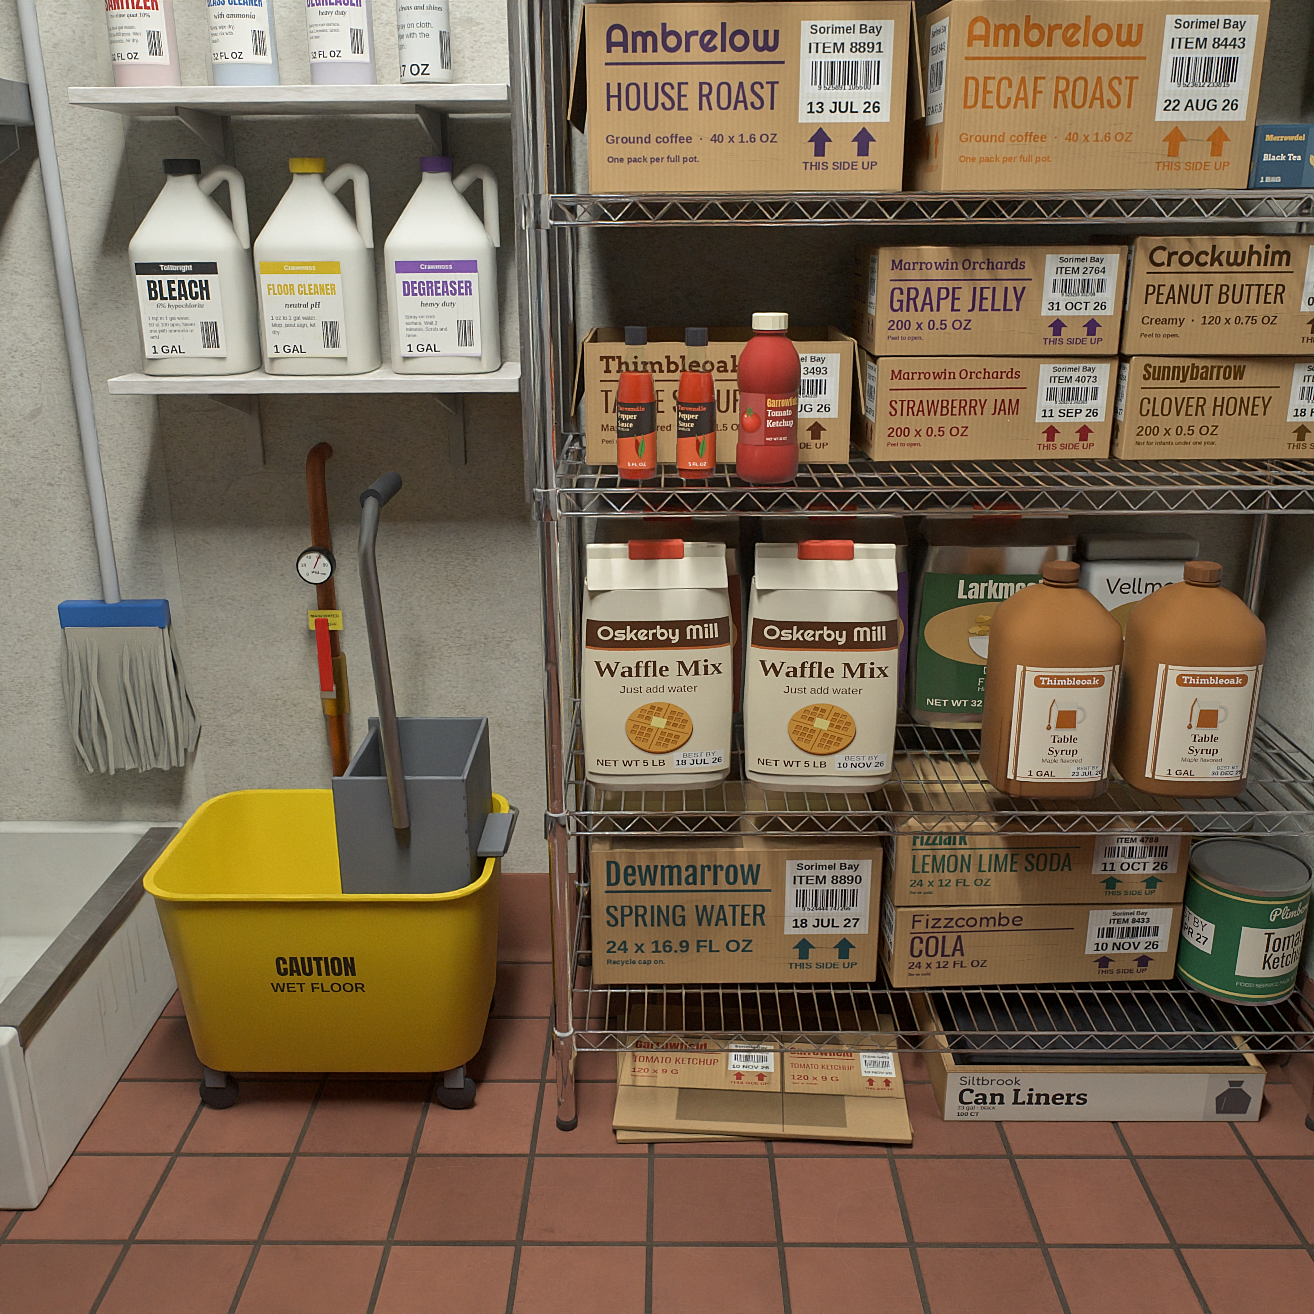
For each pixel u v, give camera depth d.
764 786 1.705
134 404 1.933
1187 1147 1.746
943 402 1.637
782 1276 1.541
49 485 1.973
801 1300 1.504
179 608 2.030
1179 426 1.641
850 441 1.823
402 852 1.710
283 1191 1.679
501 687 2.067
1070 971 1.843
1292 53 1.765
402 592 2.020
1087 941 1.829
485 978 1.829
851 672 1.636
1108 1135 1.770
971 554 1.821
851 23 1.459
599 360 1.618
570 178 1.792
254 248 1.705
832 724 1.658
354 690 2.072
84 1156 1.744
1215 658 1.599
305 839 1.994
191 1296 1.516
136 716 2.004
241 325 1.746
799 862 1.793
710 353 1.614
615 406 1.636
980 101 1.475
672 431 1.645
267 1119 1.813
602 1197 1.664
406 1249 1.583
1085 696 1.615
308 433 1.944
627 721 1.666
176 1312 1.494
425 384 1.704
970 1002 1.914
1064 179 1.506
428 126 1.704
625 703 1.658
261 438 1.938
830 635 1.624
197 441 1.950
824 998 2.085
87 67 1.789
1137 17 1.456
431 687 2.068
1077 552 1.897
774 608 1.624
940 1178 1.693
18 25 1.774
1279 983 1.786
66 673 1.991
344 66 1.625
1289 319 1.588
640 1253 1.574
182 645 2.049
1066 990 1.840
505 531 1.987
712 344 1.611
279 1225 1.622
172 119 1.809
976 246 1.582
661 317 1.884
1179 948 1.858
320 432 1.943
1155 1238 1.591
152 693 1.999
